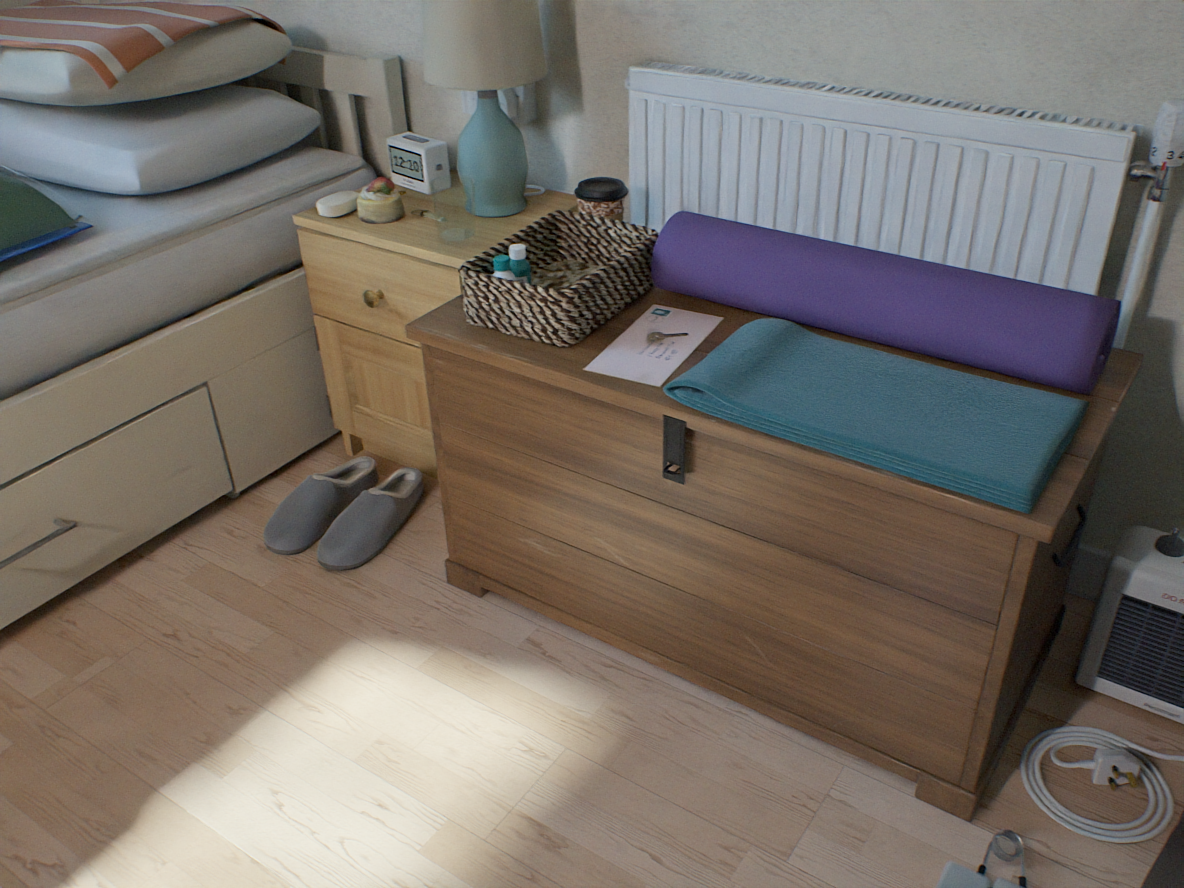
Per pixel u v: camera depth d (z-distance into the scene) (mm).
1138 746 1436
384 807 1387
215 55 1826
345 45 2072
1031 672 1497
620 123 1796
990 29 1401
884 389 1280
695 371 1304
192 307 1808
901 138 1452
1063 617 1665
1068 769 1414
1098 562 1655
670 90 1618
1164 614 1399
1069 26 1347
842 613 1309
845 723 1396
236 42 1857
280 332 1944
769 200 1610
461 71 1634
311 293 1900
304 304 1973
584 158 1873
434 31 1629
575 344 1443
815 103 1497
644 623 1534
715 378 1284
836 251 1417
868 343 1426
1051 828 1337
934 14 1432
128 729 1512
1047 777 1404
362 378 1945
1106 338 1304
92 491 1709
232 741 1488
